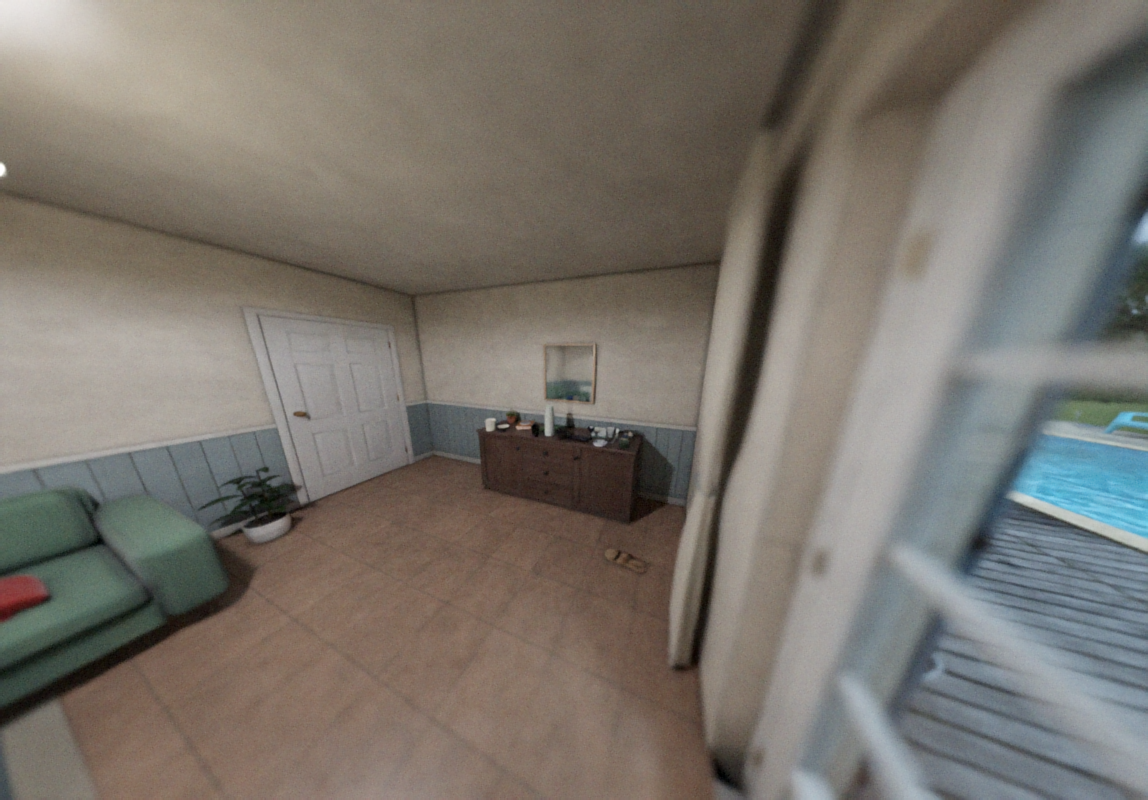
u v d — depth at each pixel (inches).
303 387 73.26
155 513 44.66
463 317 93.42
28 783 26.15
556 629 42.09
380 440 94.41
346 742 29.39
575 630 41.99
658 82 22.15
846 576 16.25
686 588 33.19
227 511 62.22
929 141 13.82
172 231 50.82
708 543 40.70
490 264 65.73
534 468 75.95
